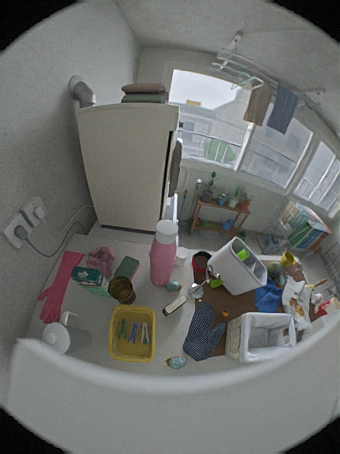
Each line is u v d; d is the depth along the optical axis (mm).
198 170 1450
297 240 1906
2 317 121
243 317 308
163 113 314
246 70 539
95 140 364
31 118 161
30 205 260
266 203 1711
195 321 386
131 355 270
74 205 556
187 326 378
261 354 227
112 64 334
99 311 359
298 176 1295
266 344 301
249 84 653
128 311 381
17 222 215
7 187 173
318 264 1900
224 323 374
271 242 1870
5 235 176
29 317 234
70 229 523
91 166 441
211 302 452
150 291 456
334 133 640
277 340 275
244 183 1519
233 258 403
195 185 1545
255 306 445
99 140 367
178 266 556
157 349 307
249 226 2089
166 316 395
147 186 521
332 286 1327
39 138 231
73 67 164
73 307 338
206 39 286
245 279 397
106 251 491
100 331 310
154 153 419
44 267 366
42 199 335
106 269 458
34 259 313
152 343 279
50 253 407
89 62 205
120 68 417
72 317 312
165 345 321
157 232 321
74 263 452
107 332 315
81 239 560
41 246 353
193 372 258
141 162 444
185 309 424
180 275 526
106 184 509
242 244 469
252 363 269
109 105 277
